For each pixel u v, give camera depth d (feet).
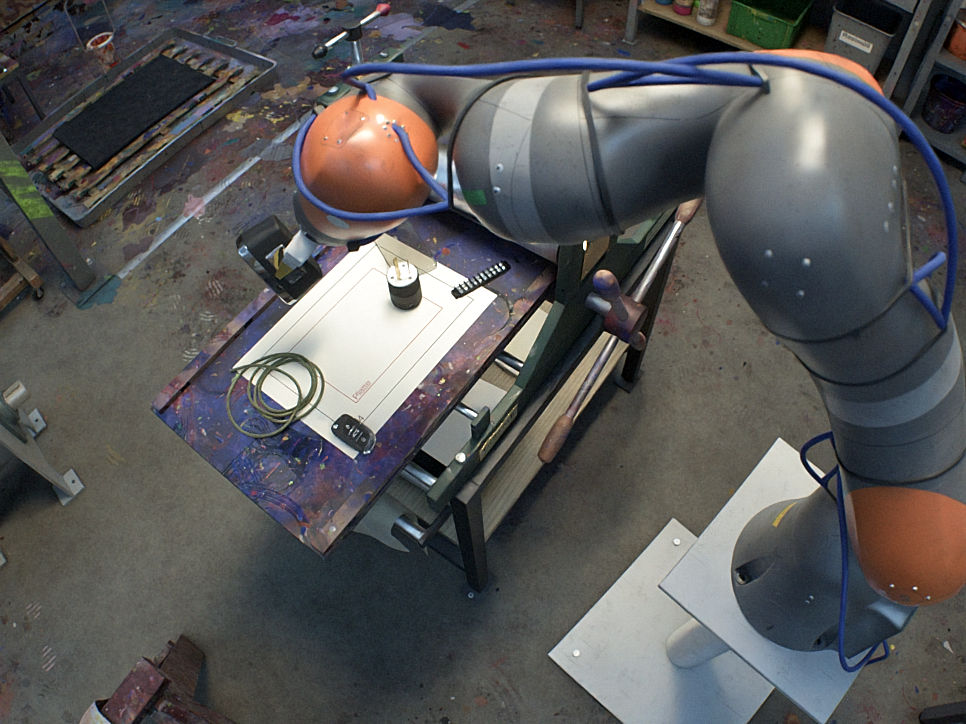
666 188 1.609
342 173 1.813
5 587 5.527
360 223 1.981
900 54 7.070
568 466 6.145
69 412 6.559
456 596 5.553
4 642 5.237
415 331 3.558
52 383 6.759
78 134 8.818
